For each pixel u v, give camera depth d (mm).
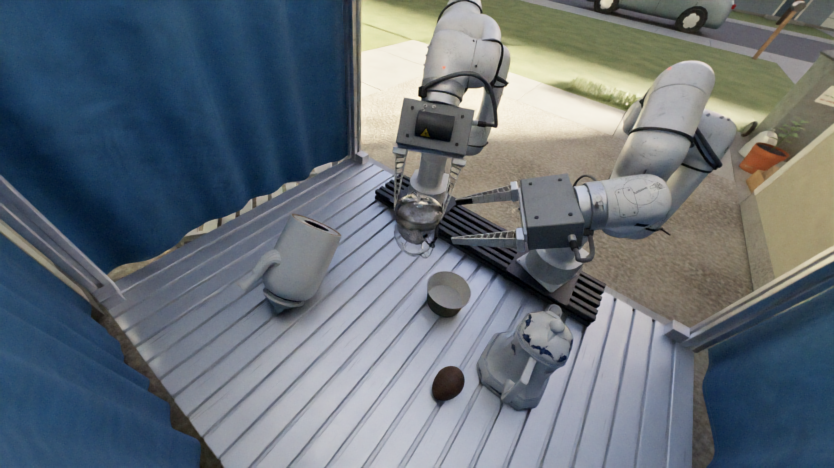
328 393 616
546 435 609
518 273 838
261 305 734
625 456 598
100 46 542
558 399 660
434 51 486
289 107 892
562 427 622
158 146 696
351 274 834
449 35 478
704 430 1316
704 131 516
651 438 626
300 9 795
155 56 598
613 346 765
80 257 620
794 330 600
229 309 717
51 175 569
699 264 2063
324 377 637
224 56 698
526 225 457
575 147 3080
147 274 756
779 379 566
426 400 628
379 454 556
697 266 2046
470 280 874
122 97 603
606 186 441
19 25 456
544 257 789
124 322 668
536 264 809
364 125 2890
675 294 1848
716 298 1863
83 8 503
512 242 464
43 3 471
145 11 554
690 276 1971
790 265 1794
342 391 622
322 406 599
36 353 325
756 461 520
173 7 589
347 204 1024
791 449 491
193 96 688
